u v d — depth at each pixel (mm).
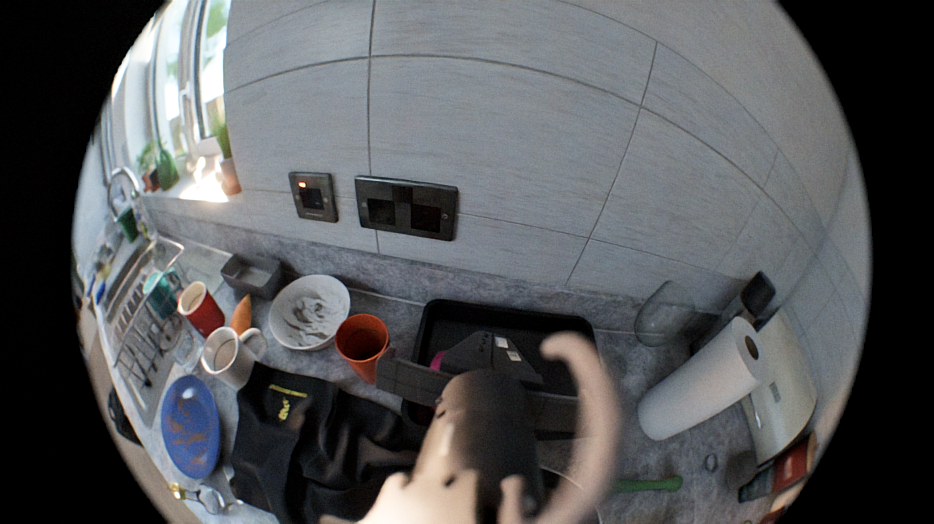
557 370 392
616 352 428
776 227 239
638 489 206
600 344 441
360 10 166
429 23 183
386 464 236
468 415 101
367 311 433
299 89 230
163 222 429
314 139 281
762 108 135
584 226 331
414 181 314
